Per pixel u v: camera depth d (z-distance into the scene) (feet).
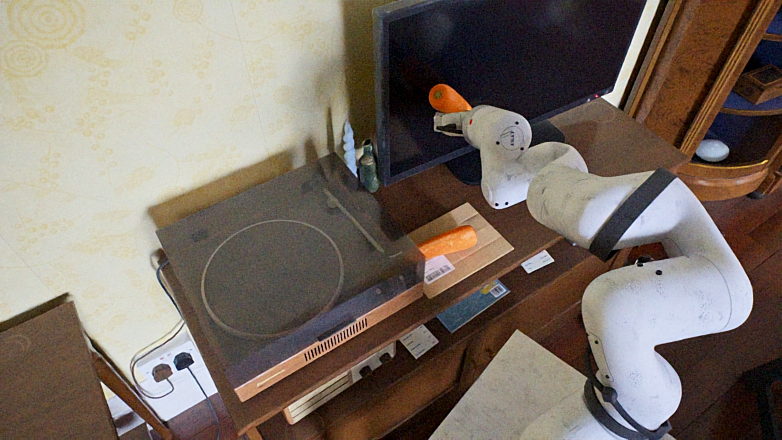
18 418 3.226
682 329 1.757
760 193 7.345
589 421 2.056
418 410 5.164
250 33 3.336
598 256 1.999
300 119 4.023
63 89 2.926
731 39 5.589
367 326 3.525
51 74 2.842
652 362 1.718
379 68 3.377
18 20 2.601
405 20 3.188
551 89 4.416
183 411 5.621
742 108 6.230
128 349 4.621
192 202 3.957
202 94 3.424
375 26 3.190
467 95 3.935
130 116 3.246
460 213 4.227
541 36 3.903
